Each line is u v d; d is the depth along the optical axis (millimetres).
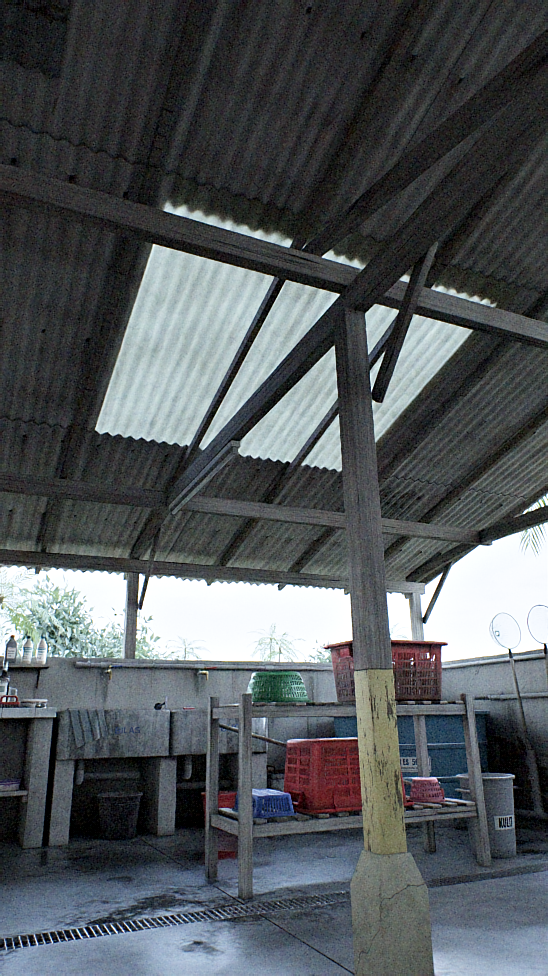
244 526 5413
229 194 2919
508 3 2414
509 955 2081
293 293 3453
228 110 2621
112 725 4392
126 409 4071
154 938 2307
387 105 2679
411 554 6235
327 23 2405
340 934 2313
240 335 3667
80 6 2264
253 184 2901
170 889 2976
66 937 2337
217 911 2653
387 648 2037
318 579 6125
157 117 2614
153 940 2286
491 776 3841
